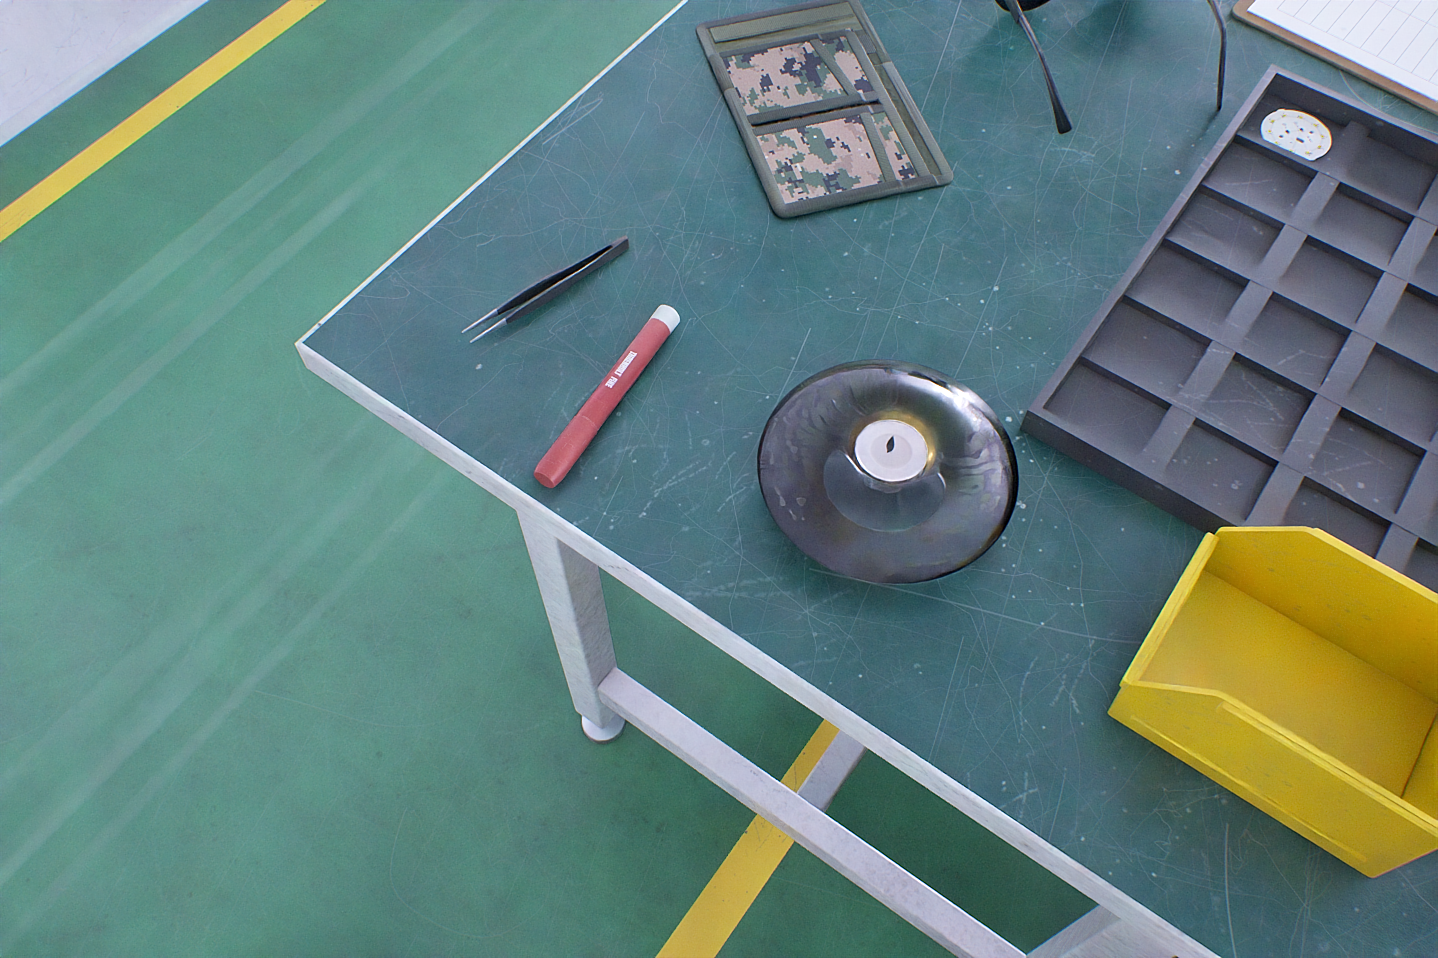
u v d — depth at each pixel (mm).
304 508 1508
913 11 864
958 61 836
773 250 747
